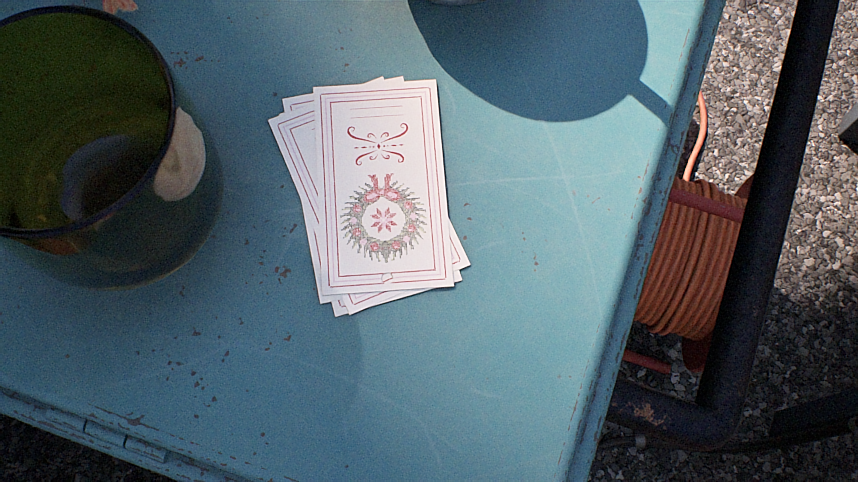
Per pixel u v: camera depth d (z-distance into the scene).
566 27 0.362
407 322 0.324
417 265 0.329
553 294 0.327
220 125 0.349
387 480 0.307
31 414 0.330
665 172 0.359
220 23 0.363
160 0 0.366
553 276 0.329
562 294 0.327
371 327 0.323
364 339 0.322
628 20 0.363
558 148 0.345
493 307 0.325
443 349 0.321
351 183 0.339
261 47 0.359
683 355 1.231
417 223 0.334
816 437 1.109
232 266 0.331
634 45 0.359
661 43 0.359
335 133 0.345
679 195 1.002
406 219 0.334
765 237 0.524
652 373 1.309
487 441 0.311
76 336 0.323
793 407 1.225
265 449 0.310
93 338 0.322
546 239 0.334
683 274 1.079
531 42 0.360
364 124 0.347
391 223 0.334
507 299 0.326
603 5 0.365
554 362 0.319
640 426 0.498
